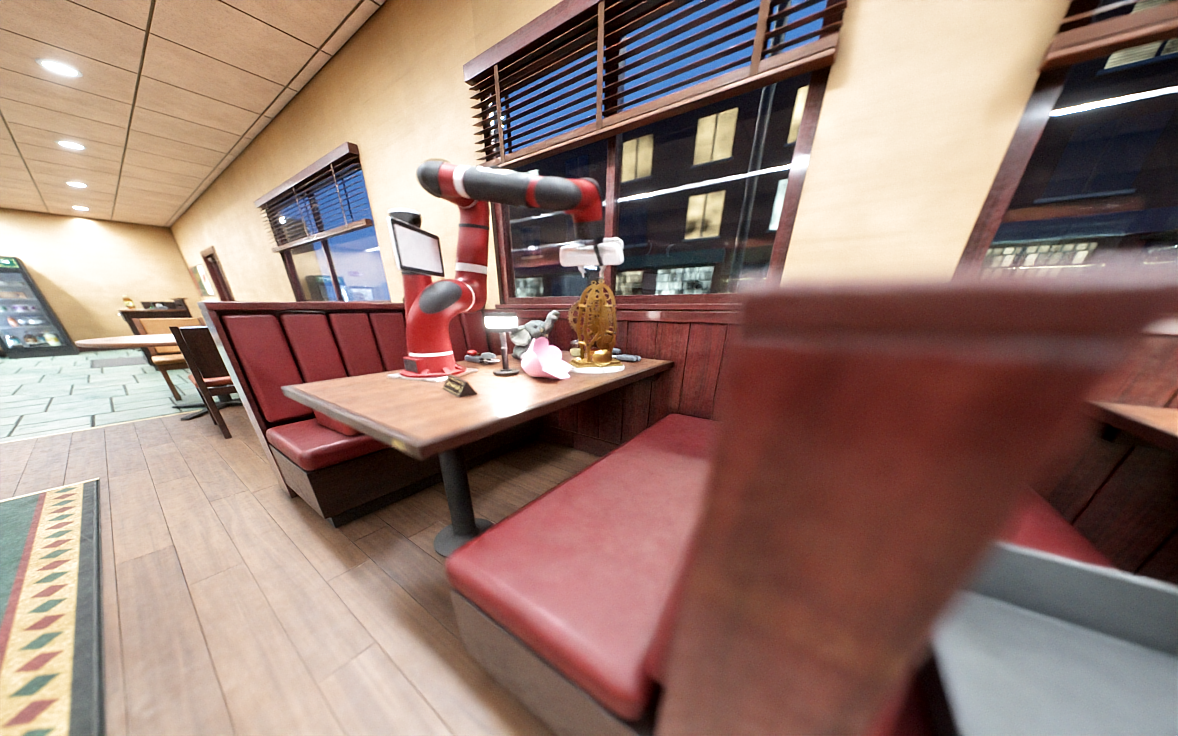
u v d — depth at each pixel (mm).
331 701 710
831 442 188
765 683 274
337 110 2198
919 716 385
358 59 1925
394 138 1973
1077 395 133
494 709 696
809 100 956
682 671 329
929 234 894
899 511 180
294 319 1317
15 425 2352
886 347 161
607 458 1037
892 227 929
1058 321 129
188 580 1023
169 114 2656
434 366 1071
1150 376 768
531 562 616
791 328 181
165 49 1982
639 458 1038
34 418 2488
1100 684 415
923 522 176
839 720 245
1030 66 729
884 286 154
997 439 150
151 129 2882
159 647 822
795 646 246
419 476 1449
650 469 968
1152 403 778
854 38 856
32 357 5361
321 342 1397
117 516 1333
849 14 848
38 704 701
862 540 196
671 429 1282
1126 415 720
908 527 180
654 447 1118
